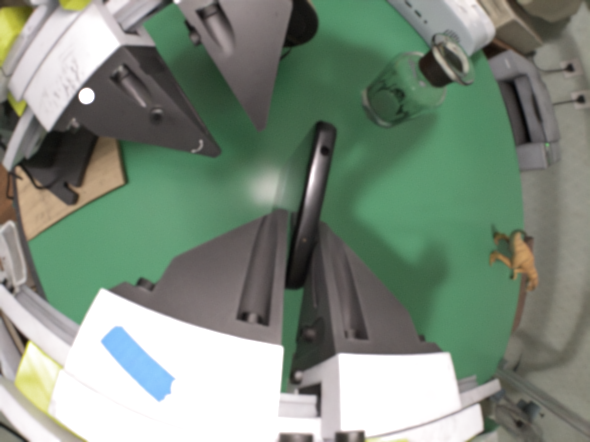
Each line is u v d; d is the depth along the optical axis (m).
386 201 0.249
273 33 0.055
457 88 0.256
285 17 0.051
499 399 0.562
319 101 0.223
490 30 0.173
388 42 0.228
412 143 0.248
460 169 0.268
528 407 0.374
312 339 0.061
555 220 0.559
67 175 0.160
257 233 0.074
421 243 0.266
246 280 0.060
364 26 0.220
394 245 0.258
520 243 0.221
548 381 0.460
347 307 0.065
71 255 0.186
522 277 0.613
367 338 0.052
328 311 0.057
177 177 0.206
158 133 0.070
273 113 0.216
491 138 0.279
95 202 0.188
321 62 0.217
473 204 0.280
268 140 0.218
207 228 0.217
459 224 0.277
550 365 0.489
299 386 0.056
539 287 0.679
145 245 0.206
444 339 0.303
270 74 0.070
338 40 0.217
